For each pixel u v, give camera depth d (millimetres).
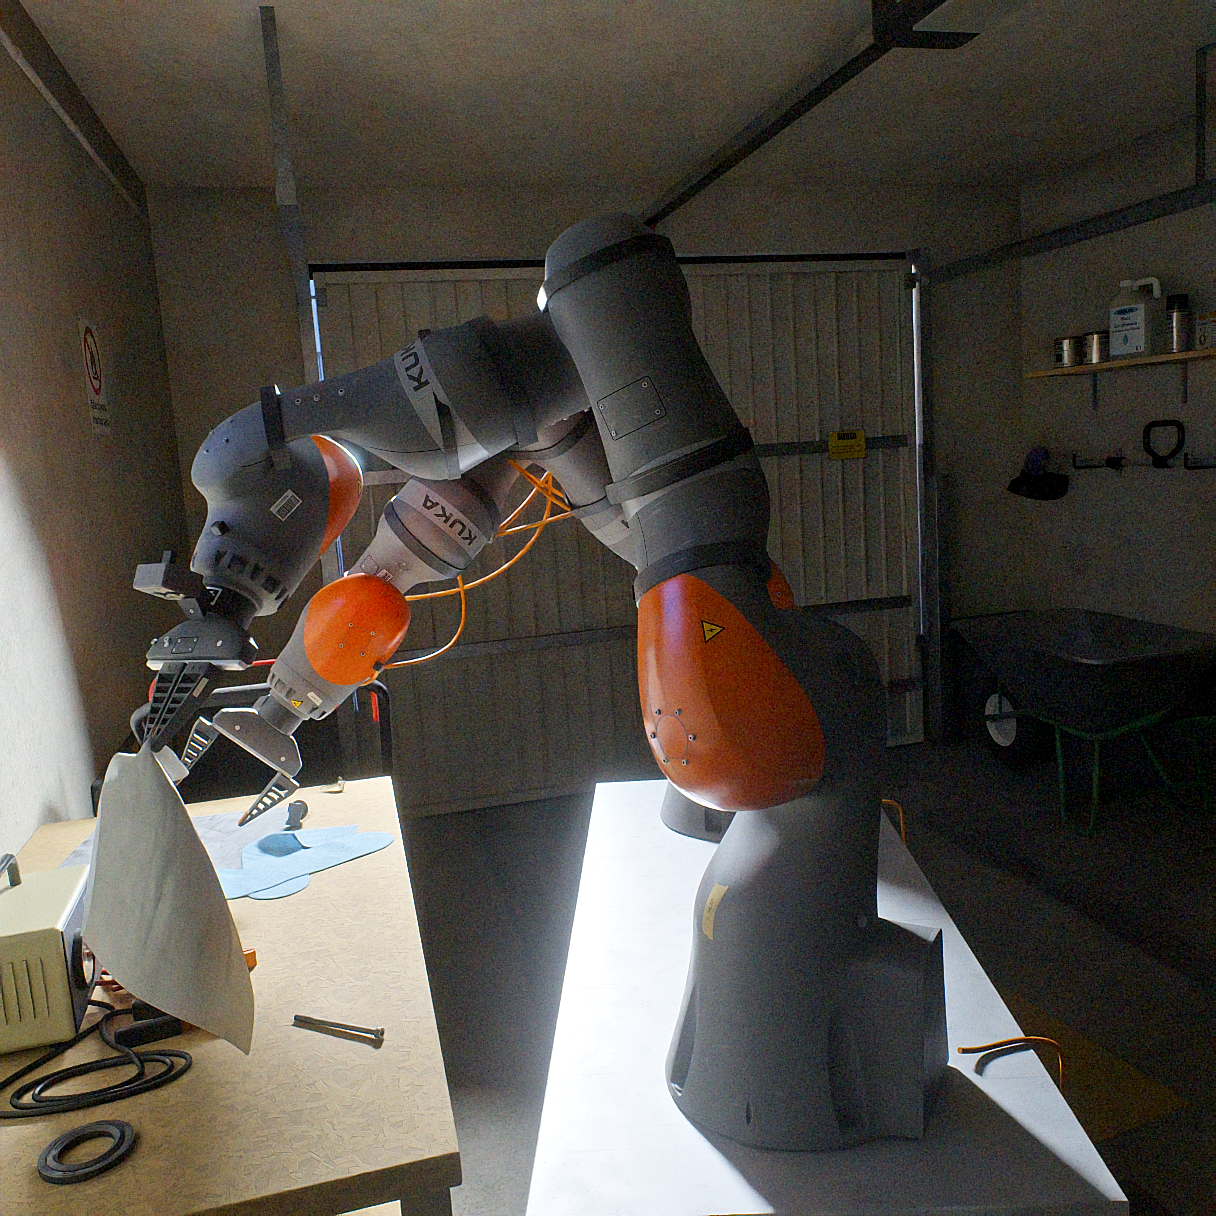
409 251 3787
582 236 935
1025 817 3688
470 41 2482
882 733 943
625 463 959
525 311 3959
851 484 4395
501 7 2304
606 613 4176
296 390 1023
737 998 920
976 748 4504
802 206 4152
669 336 930
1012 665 3760
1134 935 2805
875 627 4506
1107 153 3896
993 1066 991
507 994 2716
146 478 2996
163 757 955
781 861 935
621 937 1300
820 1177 858
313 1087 929
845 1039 909
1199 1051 2283
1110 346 3711
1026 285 4414
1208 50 2870
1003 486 4542
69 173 2414
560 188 3899
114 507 2527
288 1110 898
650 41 2555
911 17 1905
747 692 852
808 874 921
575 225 956
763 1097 900
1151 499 3857
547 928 3076
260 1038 1015
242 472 997
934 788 4043
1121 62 2937
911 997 892
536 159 3523
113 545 2472
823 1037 901
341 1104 902
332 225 3709
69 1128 894
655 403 934
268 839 1512
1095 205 3982
